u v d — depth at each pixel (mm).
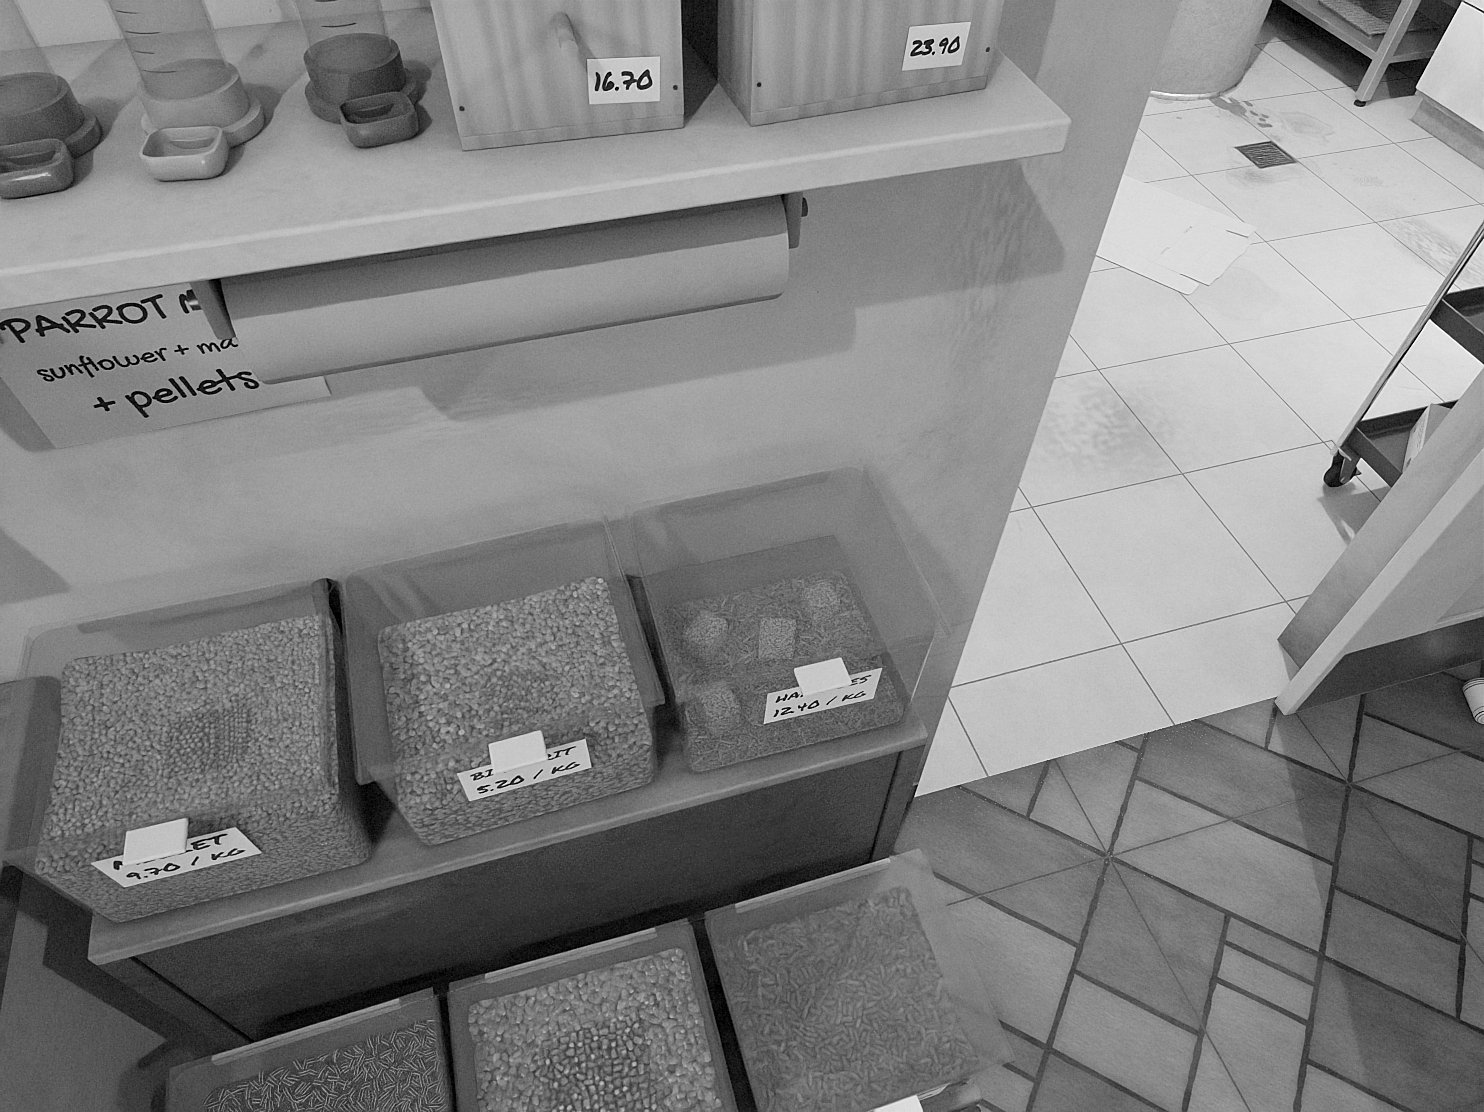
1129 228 3025
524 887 964
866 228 837
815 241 832
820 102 523
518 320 579
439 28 455
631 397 903
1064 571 2165
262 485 858
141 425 778
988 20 520
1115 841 1769
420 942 992
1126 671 2000
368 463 873
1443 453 1593
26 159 478
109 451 789
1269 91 3620
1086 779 1846
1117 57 782
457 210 470
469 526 967
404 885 888
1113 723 1923
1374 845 1770
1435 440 1602
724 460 1001
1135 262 2911
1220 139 3390
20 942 836
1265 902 1702
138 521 849
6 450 763
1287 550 2211
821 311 891
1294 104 3558
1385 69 3453
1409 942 1661
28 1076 807
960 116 530
